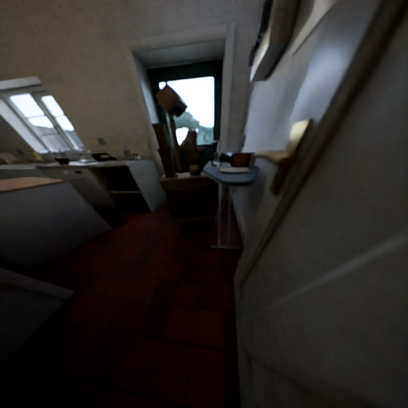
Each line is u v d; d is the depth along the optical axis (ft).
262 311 0.911
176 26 3.032
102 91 4.052
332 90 0.413
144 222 4.810
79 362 1.621
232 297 2.263
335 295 0.354
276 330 0.670
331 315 0.362
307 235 0.539
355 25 0.350
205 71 3.946
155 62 3.788
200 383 1.441
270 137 2.030
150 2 2.845
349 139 0.384
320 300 0.404
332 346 0.352
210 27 2.956
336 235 0.405
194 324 1.932
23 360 1.655
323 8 1.016
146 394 1.388
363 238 0.328
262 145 2.390
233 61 3.319
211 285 2.478
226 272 2.727
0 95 4.829
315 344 0.411
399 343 0.227
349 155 0.381
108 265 3.015
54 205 3.016
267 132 2.163
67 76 3.887
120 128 4.770
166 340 1.779
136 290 2.442
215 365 1.557
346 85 0.377
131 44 3.267
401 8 0.276
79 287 2.540
